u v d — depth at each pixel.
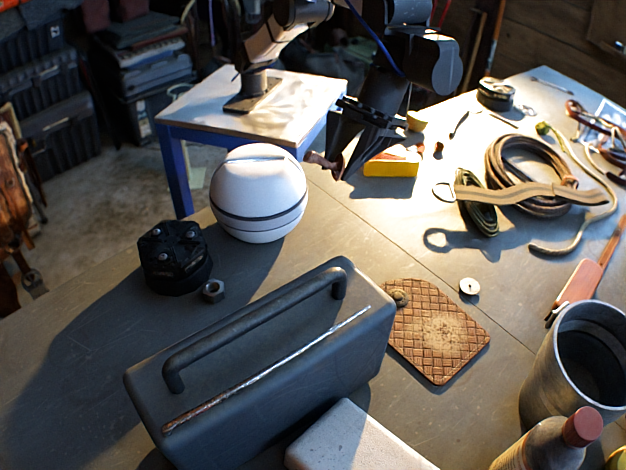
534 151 0.925
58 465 0.414
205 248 0.619
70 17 2.466
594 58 2.059
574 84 1.327
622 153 0.983
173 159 1.009
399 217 0.749
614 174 0.866
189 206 1.142
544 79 1.312
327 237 0.710
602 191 0.780
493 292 0.633
